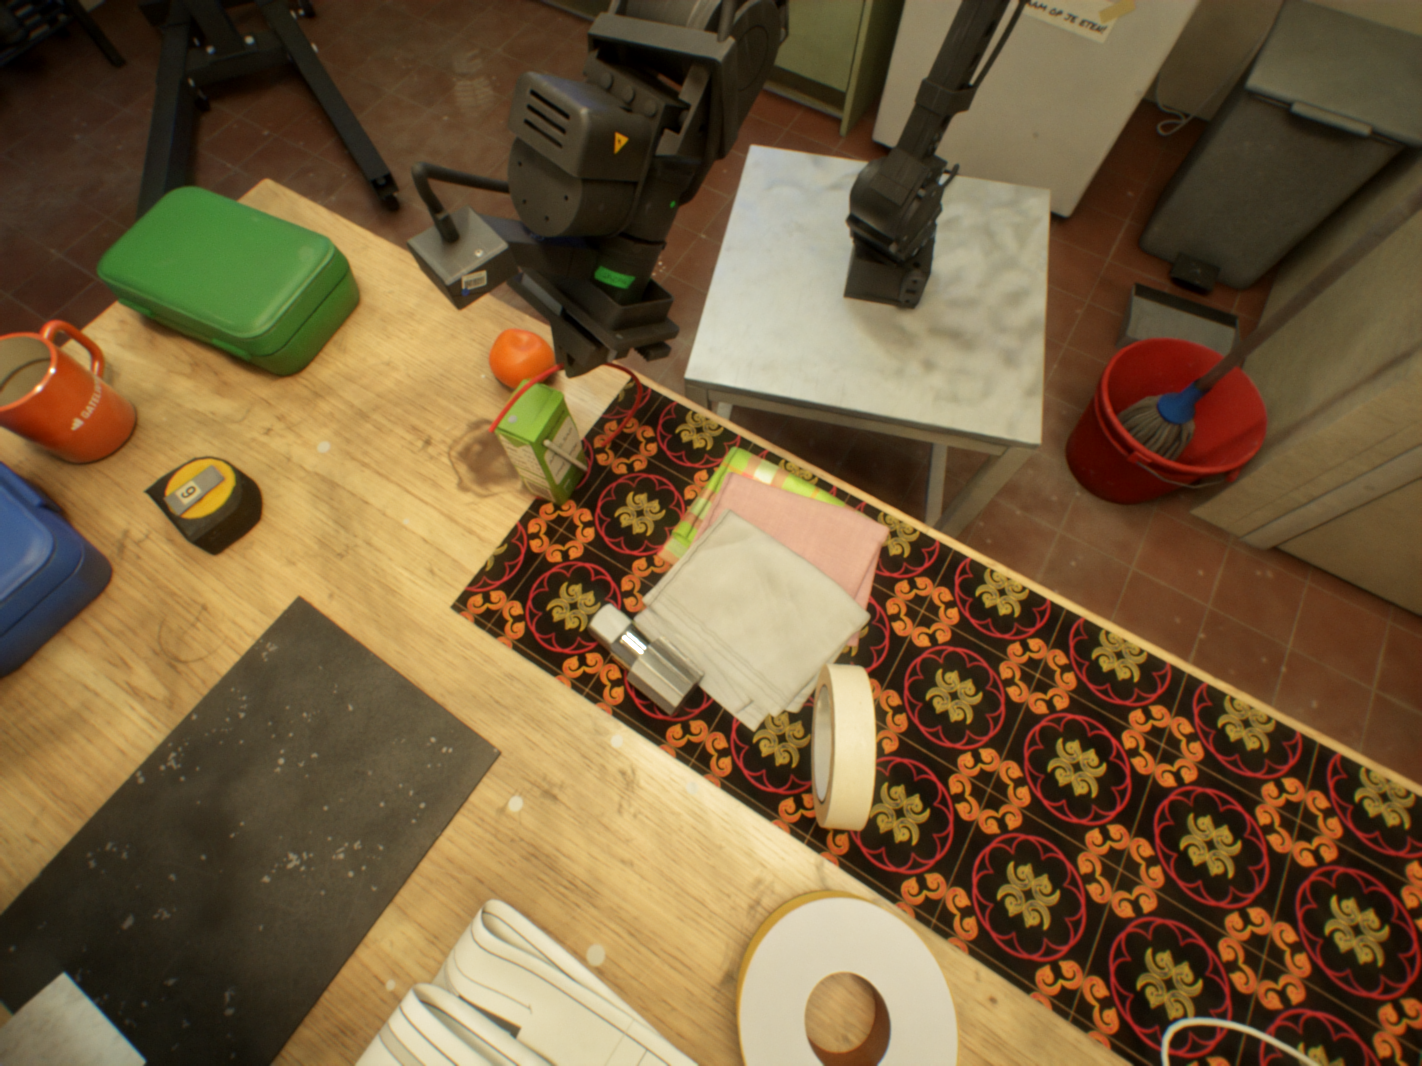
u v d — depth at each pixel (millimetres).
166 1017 470
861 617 552
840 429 1527
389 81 2023
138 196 1845
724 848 510
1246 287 1660
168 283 640
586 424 659
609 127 348
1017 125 1600
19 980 480
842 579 579
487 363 690
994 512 1442
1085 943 481
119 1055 459
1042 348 873
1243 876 497
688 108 380
